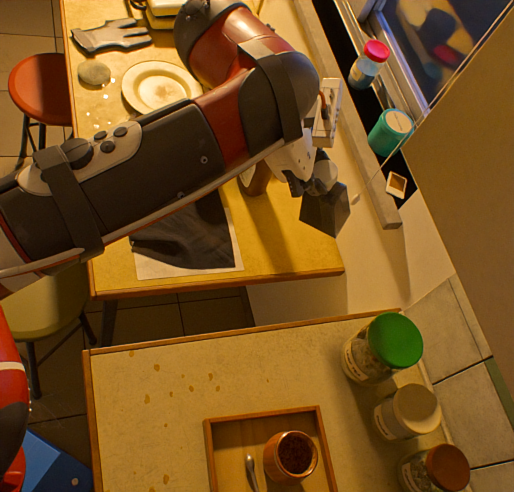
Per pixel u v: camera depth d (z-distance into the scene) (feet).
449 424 3.096
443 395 3.127
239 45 1.592
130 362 2.810
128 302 6.091
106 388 2.711
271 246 4.037
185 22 1.788
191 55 1.808
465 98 1.402
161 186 1.460
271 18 5.109
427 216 3.191
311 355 3.133
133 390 2.744
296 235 4.156
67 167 1.367
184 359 2.902
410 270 3.382
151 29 4.841
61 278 4.406
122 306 6.047
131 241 3.719
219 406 2.830
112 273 3.560
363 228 3.860
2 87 7.070
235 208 4.116
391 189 3.519
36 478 3.359
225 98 1.495
